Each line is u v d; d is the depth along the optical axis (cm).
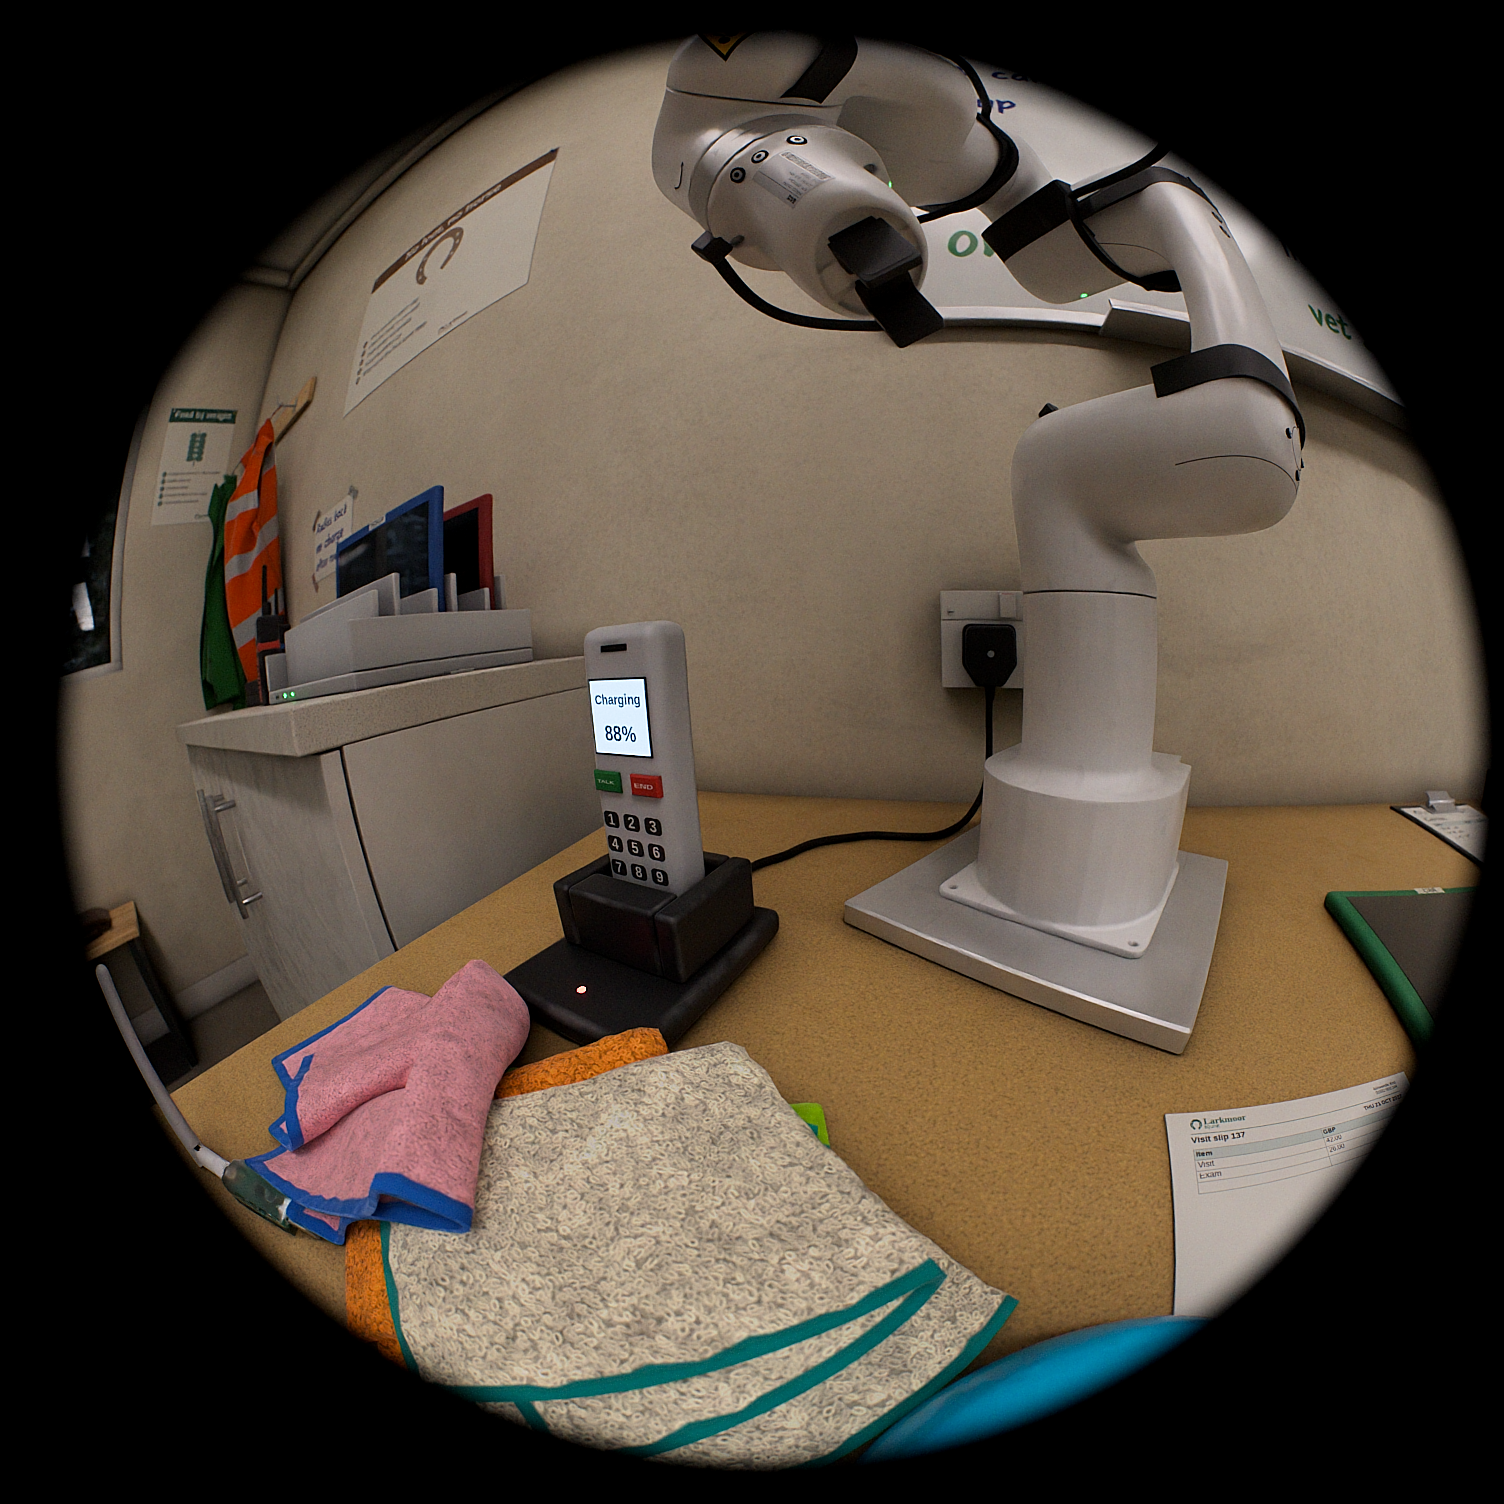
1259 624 35.4
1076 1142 12.7
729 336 45.6
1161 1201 8.8
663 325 47.3
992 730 43.3
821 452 46.4
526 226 47.8
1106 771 22.9
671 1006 20.4
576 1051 16.7
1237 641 36.8
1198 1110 11.8
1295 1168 6.7
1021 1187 11.5
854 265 10.5
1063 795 22.7
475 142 43.8
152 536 61.9
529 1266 7.0
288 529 83.6
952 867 32.8
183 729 47.5
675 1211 9.3
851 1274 7.6
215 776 44.6
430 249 53.9
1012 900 25.6
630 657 22.2
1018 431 39.8
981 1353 5.9
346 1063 13.5
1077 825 22.2
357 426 68.0
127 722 63.4
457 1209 7.5
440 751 37.3
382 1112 10.5
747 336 45.1
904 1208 11.7
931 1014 21.4
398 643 36.9
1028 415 39.0
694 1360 5.3
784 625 51.7
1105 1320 5.5
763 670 53.5
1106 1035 17.5
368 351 63.8
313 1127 10.1
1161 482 16.3
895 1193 12.4
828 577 49.2
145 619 66.3
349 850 28.8
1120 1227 8.6
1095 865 22.1
